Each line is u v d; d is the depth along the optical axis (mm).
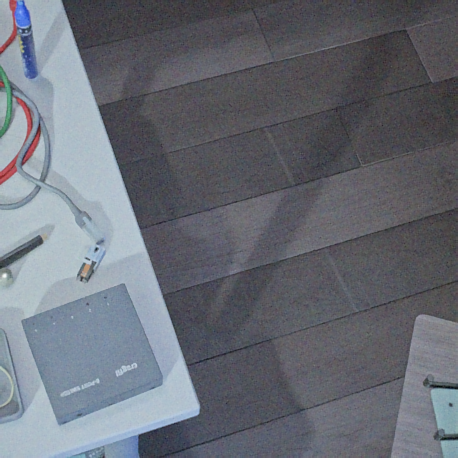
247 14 2000
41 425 923
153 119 1882
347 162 1877
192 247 1779
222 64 1946
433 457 1654
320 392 1687
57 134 1051
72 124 1058
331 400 1684
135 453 1212
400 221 1834
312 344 1721
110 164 1042
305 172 1861
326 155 1880
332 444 1652
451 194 1867
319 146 1887
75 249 999
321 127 1904
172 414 938
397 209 1844
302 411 1671
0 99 1063
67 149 1045
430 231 1831
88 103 1070
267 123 1899
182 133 1875
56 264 990
